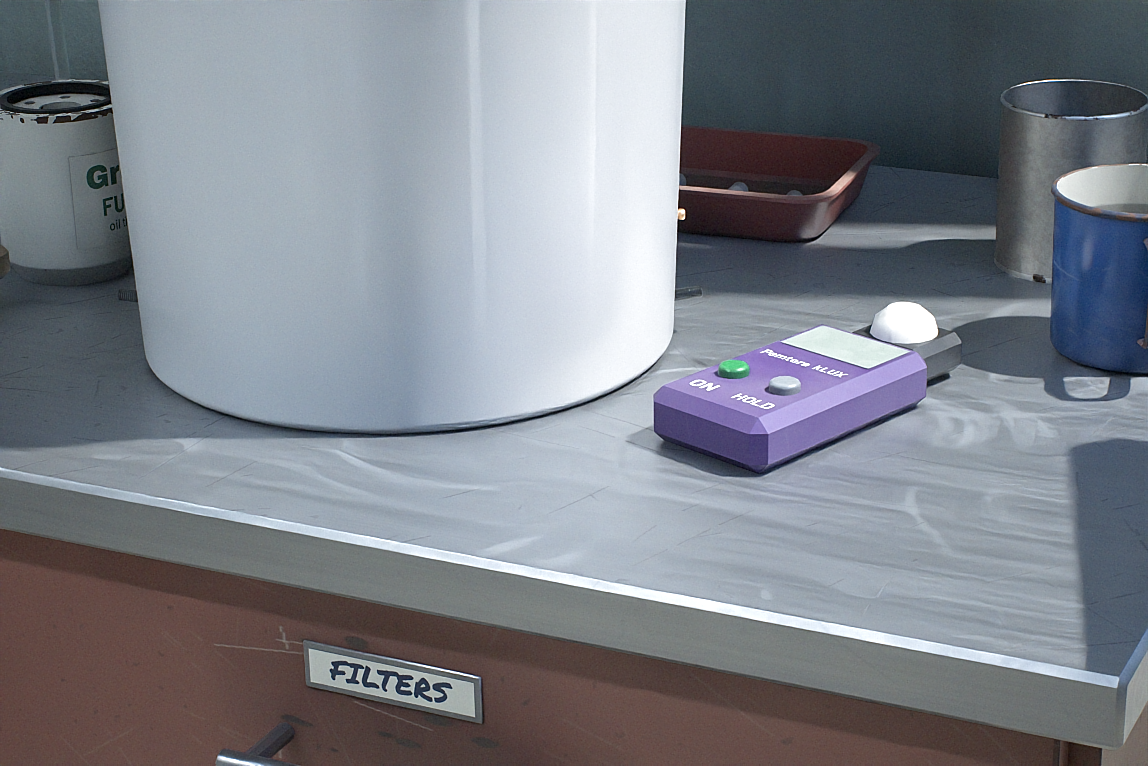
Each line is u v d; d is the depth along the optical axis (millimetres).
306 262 1098
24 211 1315
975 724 949
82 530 1091
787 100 1552
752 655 962
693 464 1091
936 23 1494
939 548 1005
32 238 1319
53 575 1130
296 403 1128
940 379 1180
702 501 1053
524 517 1042
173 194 1123
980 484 1064
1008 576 980
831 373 1118
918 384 1137
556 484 1073
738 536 1020
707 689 997
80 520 1089
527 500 1058
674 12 1146
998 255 1331
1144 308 1165
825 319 1261
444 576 1013
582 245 1124
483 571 1004
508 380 1127
